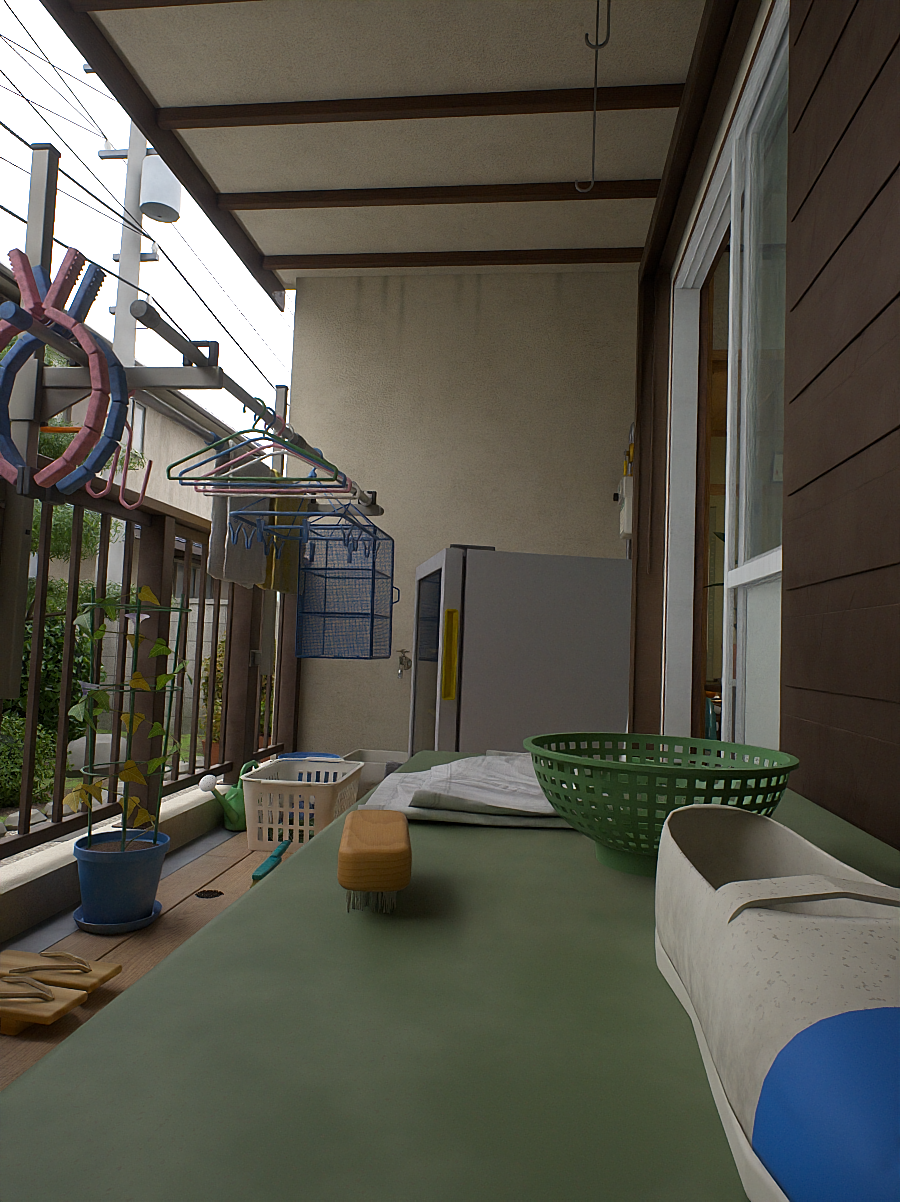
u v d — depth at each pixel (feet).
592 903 1.320
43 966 4.310
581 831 1.533
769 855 1.140
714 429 19.547
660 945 1.051
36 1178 0.605
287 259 10.818
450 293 11.188
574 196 8.914
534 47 6.919
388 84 7.449
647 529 9.242
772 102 5.792
